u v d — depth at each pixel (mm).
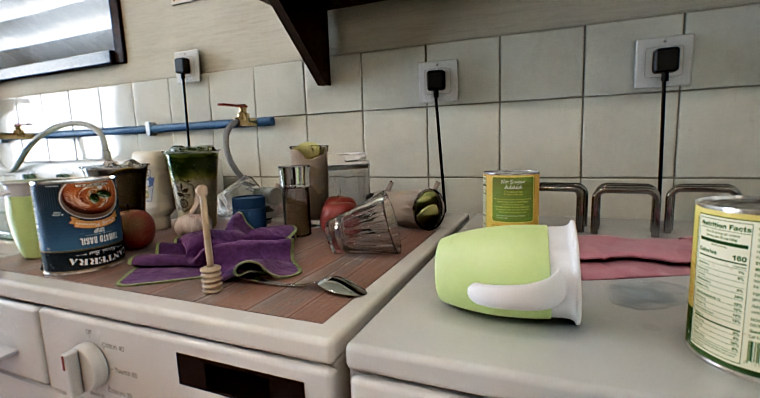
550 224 676
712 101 670
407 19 852
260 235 522
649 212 727
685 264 440
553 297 272
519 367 256
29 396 482
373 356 286
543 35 753
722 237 240
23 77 1359
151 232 591
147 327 385
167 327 366
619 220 689
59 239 470
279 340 317
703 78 670
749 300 230
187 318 355
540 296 268
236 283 430
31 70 1329
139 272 472
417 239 600
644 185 594
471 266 309
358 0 845
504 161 812
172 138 1151
